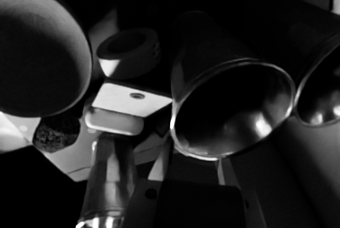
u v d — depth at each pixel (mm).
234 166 555
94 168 271
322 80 184
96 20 204
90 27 208
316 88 183
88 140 312
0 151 530
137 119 237
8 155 1393
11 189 1663
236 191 87
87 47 166
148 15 209
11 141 513
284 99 148
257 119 173
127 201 234
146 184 120
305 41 135
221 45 142
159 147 345
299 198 459
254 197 113
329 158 337
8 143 516
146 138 326
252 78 178
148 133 320
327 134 327
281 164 522
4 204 1809
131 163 287
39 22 188
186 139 164
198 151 167
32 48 203
